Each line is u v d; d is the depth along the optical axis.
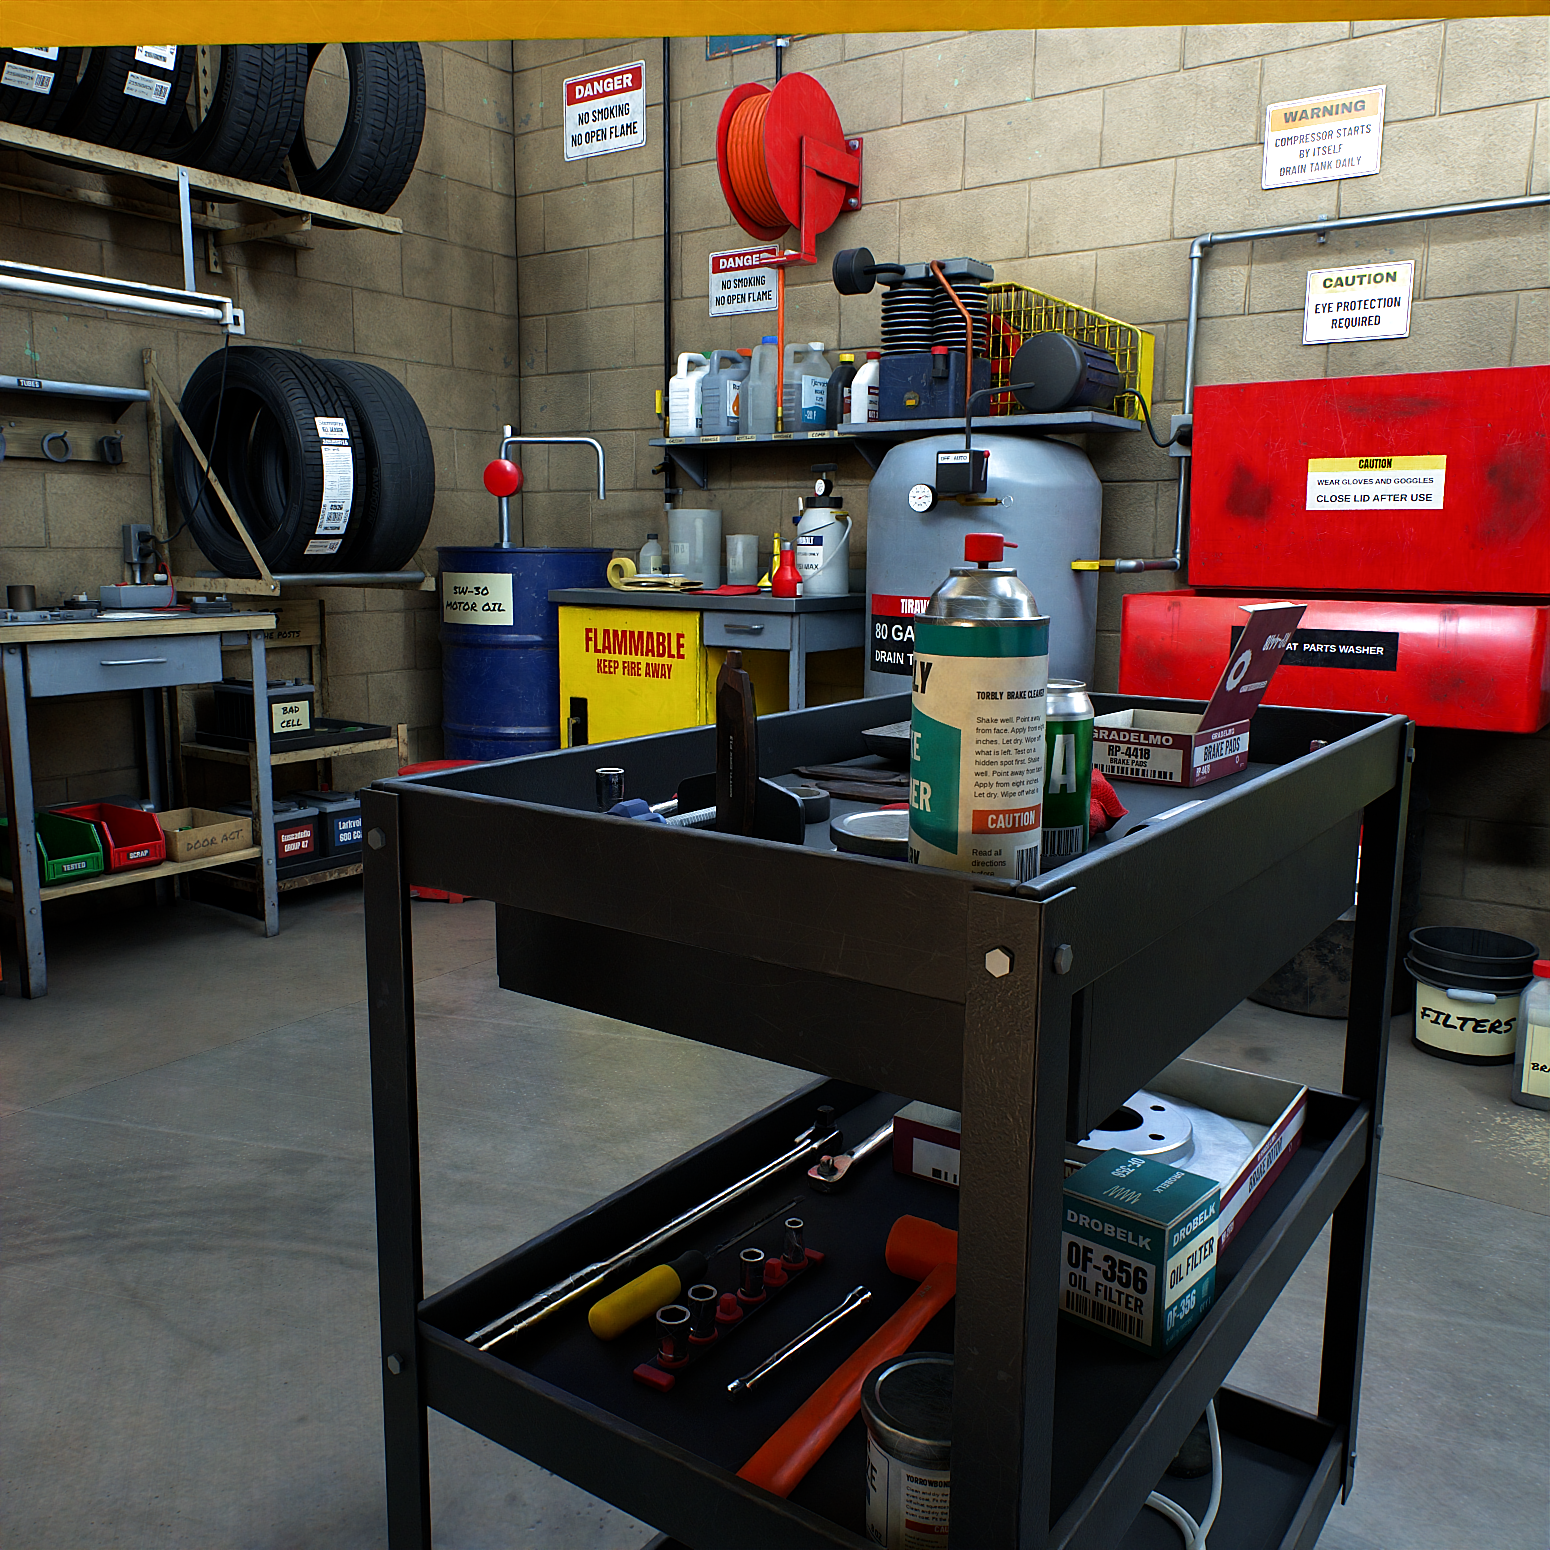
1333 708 2.934
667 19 0.307
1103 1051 0.748
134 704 3.917
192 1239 2.113
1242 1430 1.433
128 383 3.809
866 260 3.635
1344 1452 1.362
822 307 4.218
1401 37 3.234
